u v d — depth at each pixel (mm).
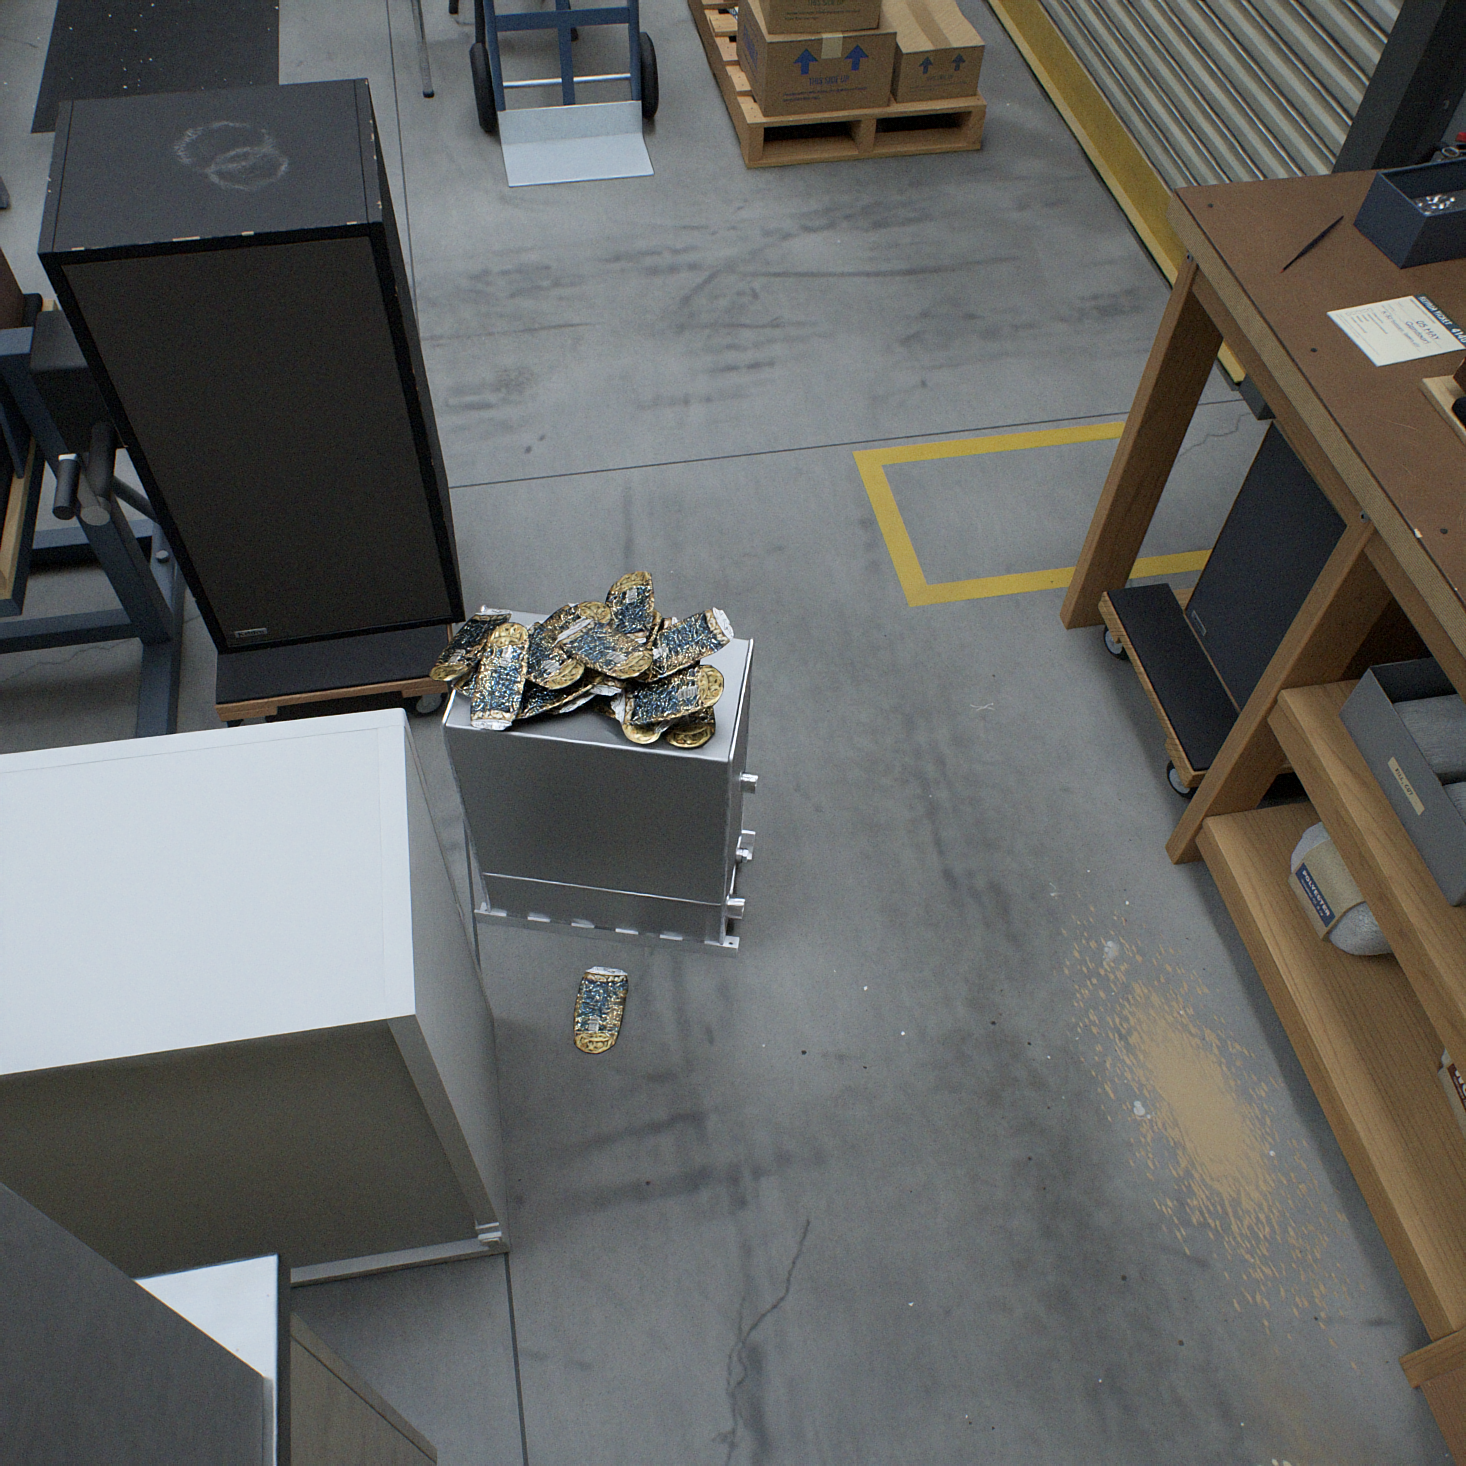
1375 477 1453
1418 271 1679
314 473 1906
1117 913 2099
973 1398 1680
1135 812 2214
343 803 1281
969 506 2636
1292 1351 1722
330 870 1237
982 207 3260
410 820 1296
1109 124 3306
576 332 2932
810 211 3232
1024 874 2137
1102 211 3263
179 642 2360
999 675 2381
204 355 1714
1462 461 1469
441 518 2024
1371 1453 1654
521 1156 1847
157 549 2445
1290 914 1934
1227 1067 1951
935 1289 1756
